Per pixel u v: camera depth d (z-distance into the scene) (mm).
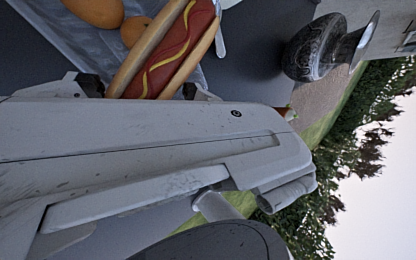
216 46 217
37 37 116
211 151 58
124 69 86
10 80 116
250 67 311
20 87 121
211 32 103
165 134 55
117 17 115
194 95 115
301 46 288
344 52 279
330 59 305
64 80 72
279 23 311
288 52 321
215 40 211
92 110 53
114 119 53
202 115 72
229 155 59
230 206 387
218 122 71
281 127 86
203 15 96
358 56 316
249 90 348
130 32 123
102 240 252
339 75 4295
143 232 319
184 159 51
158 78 95
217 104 84
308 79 344
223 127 69
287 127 88
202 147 58
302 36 286
